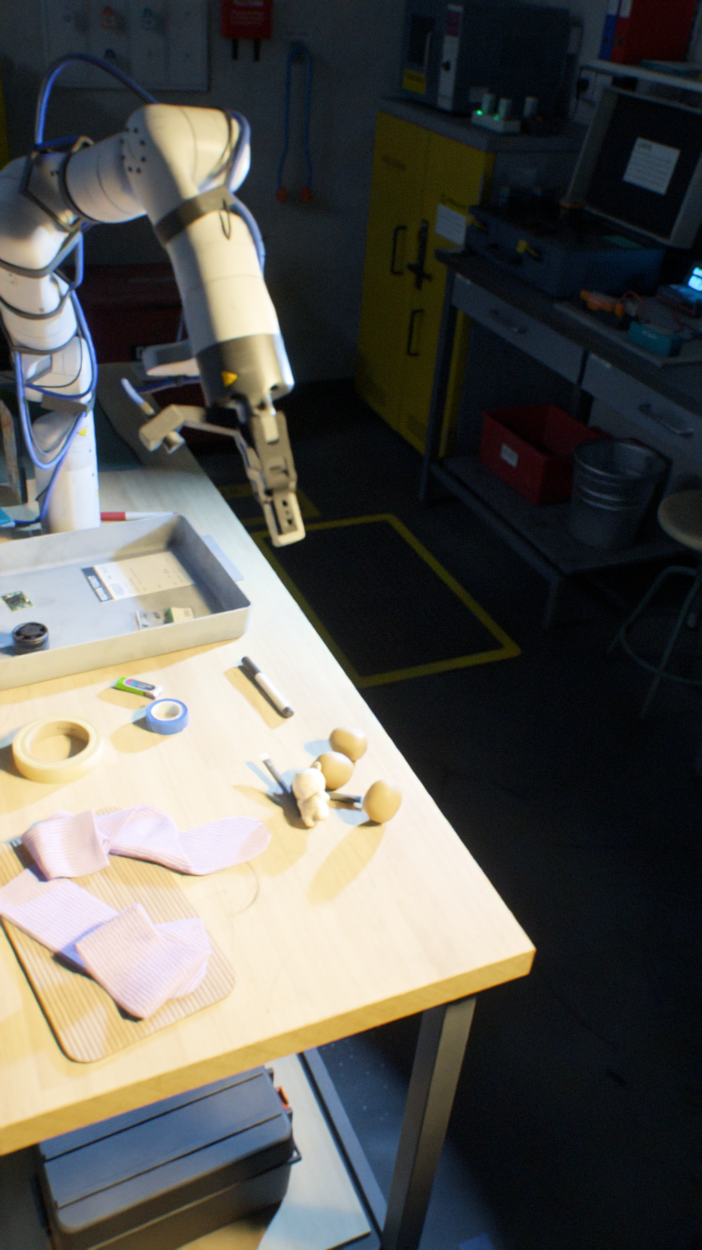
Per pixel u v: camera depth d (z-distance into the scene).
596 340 2.637
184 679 1.412
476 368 3.623
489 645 3.053
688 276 2.922
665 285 3.125
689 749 2.727
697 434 2.393
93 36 3.475
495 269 3.132
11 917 1.051
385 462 4.055
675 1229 1.697
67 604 1.534
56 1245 1.302
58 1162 1.349
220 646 1.482
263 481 0.848
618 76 3.323
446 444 3.741
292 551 3.422
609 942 2.177
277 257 4.159
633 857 2.387
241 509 3.645
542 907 2.243
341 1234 1.460
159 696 1.369
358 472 3.963
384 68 3.928
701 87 2.742
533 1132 1.817
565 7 3.586
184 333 3.653
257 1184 1.420
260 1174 1.404
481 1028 1.983
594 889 2.297
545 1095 1.877
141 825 1.171
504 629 3.136
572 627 3.173
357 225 4.222
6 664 1.333
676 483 3.475
